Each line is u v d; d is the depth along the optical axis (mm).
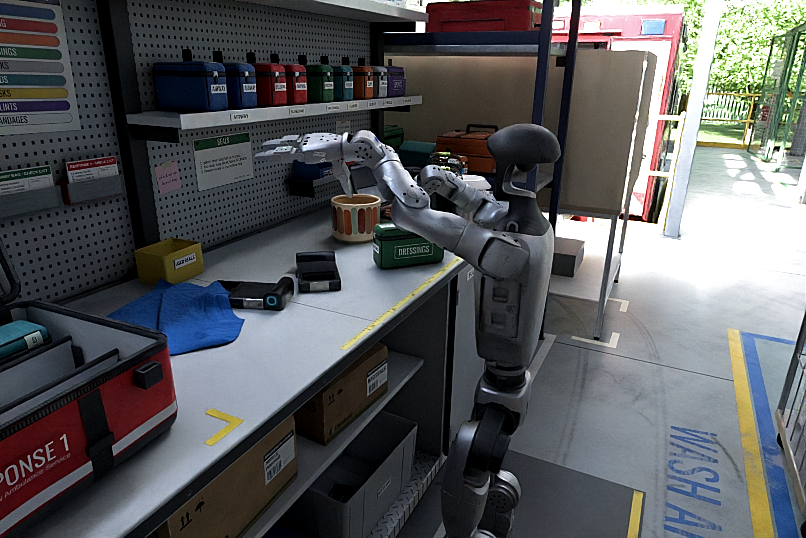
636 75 2588
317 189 2164
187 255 1405
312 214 2073
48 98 1197
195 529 977
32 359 827
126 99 1321
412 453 1741
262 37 1754
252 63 1553
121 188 1356
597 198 2835
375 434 1828
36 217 1218
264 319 1204
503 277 993
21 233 1196
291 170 1998
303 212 2209
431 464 1874
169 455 779
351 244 1726
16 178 1131
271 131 1866
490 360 1160
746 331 3219
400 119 3183
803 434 2034
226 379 971
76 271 1323
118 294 1323
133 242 1452
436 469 1893
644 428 2326
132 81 1327
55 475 655
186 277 1413
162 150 1486
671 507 1904
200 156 1604
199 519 983
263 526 1142
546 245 1055
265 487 1161
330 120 2165
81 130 1277
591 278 3369
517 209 1071
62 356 872
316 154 1068
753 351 2986
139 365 745
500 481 1447
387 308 1269
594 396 2551
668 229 5008
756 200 6576
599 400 2520
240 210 1795
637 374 2742
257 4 1710
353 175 1873
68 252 1298
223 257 1591
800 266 4328
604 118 2705
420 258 1532
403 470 1706
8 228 1170
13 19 1111
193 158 1585
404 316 1287
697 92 4590
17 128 1151
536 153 1004
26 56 1144
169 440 810
